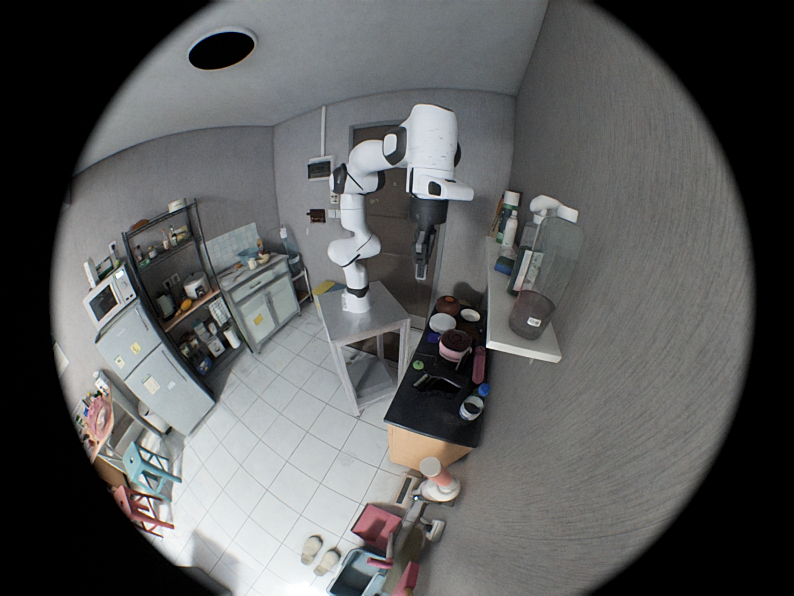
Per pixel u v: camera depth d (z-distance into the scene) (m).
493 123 0.991
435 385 0.641
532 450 0.243
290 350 1.864
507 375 0.551
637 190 0.108
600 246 0.211
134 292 0.494
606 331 0.175
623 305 0.148
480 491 0.334
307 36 0.275
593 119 0.155
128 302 0.445
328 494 0.825
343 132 1.364
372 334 0.969
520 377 0.444
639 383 0.092
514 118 0.908
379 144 0.467
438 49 0.466
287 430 1.172
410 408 0.625
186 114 0.397
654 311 0.093
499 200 1.296
